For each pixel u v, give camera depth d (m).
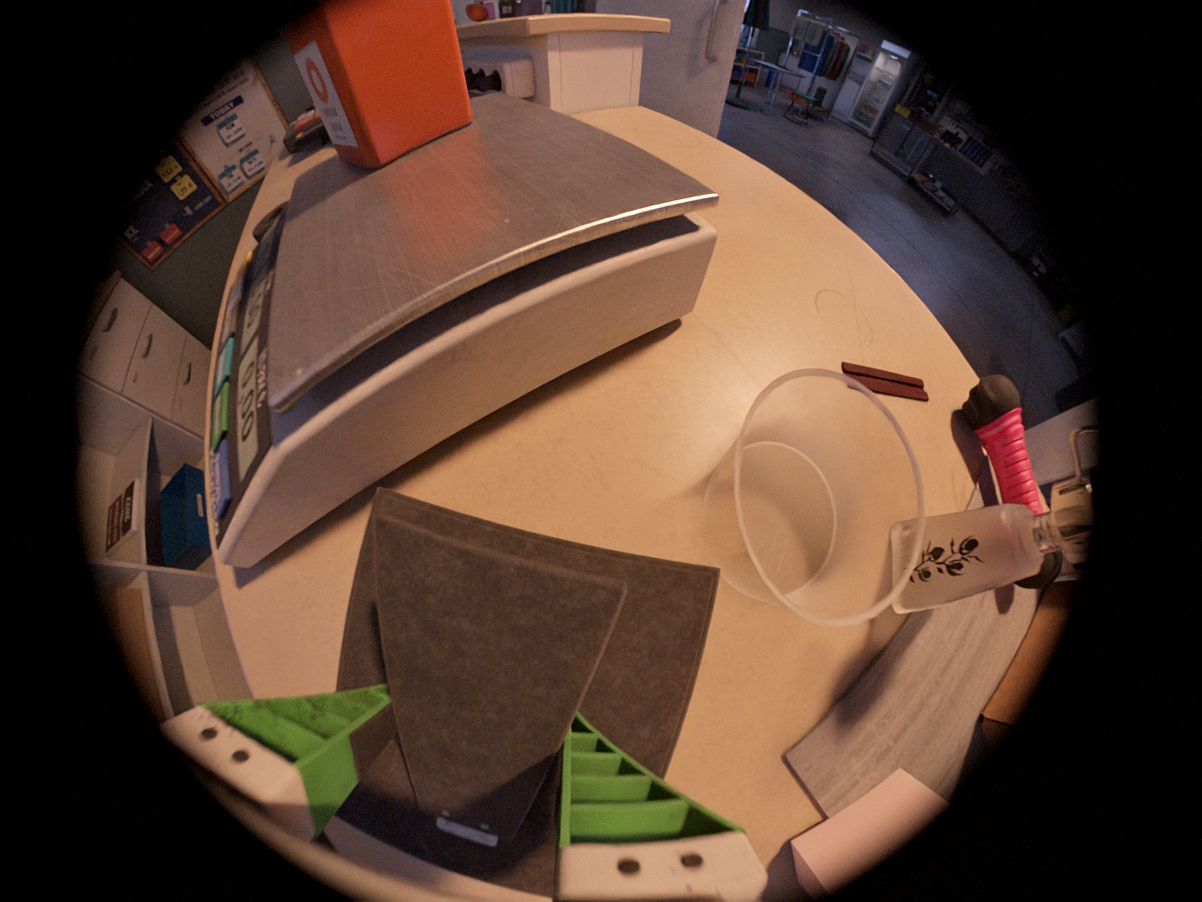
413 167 0.140
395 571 0.084
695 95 0.990
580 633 0.080
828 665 0.131
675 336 0.200
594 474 0.171
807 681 0.129
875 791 0.088
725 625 0.144
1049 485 0.627
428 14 0.079
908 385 0.193
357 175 0.146
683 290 0.168
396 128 0.128
